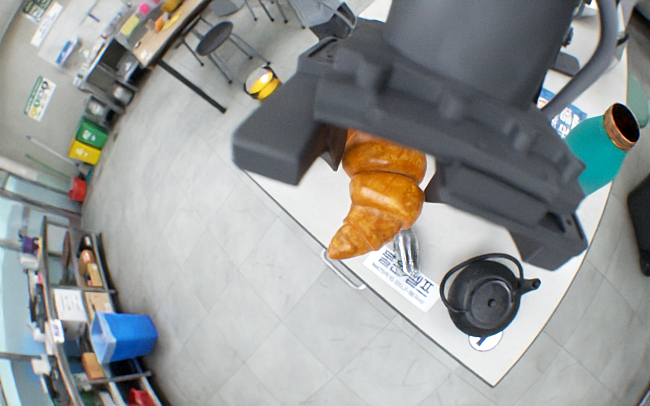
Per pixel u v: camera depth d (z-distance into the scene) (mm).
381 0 581
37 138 2104
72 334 1200
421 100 54
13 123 1580
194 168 1796
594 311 675
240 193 1553
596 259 738
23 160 1986
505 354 299
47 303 1045
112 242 2128
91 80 2502
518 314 311
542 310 294
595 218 285
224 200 1591
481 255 326
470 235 376
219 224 1557
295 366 1153
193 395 1318
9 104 1380
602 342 595
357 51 53
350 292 1165
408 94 55
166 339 1518
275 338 1232
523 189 50
